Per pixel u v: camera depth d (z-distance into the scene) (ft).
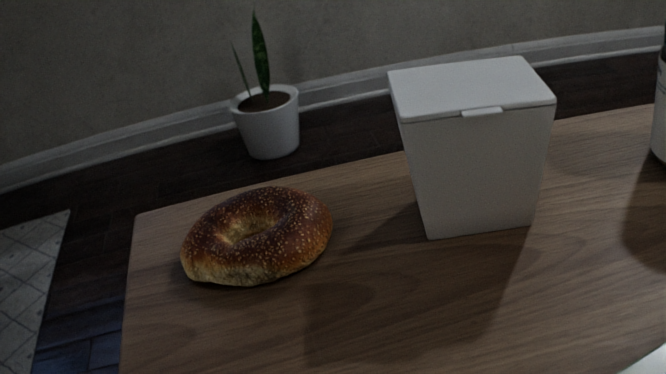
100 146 7.563
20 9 6.238
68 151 7.474
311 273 1.397
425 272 1.361
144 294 1.401
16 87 6.785
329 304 1.313
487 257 1.379
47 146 7.375
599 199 1.508
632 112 1.849
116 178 7.267
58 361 4.912
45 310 5.455
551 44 8.360
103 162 7.665
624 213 1.455
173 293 1.392
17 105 6.923
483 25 7.997
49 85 6.918
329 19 7.452
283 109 6.737
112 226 6.430
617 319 1.196
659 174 1.572
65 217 6.682
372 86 8.105
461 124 1.228
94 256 6.036
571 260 1.344
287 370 1.182
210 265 1.364
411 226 1.494
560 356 1.142
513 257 1.370
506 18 8.009
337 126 7.590
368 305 1.299
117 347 4.980
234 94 7.721
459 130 1.237
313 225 1.392
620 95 7.616
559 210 1.487
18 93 6.838
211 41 7.223
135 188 7.005
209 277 1.377
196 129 7.815
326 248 1.461
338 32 7.586
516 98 1.224
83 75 6.988
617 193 1.521
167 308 1.354
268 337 1.255
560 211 1.484
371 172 1.702
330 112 7.925
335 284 1.360
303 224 1.382
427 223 1.402
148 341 1.279
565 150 1.701
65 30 6.583
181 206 1.677
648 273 1.287
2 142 7.134
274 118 6.739
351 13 7.476
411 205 1.561
